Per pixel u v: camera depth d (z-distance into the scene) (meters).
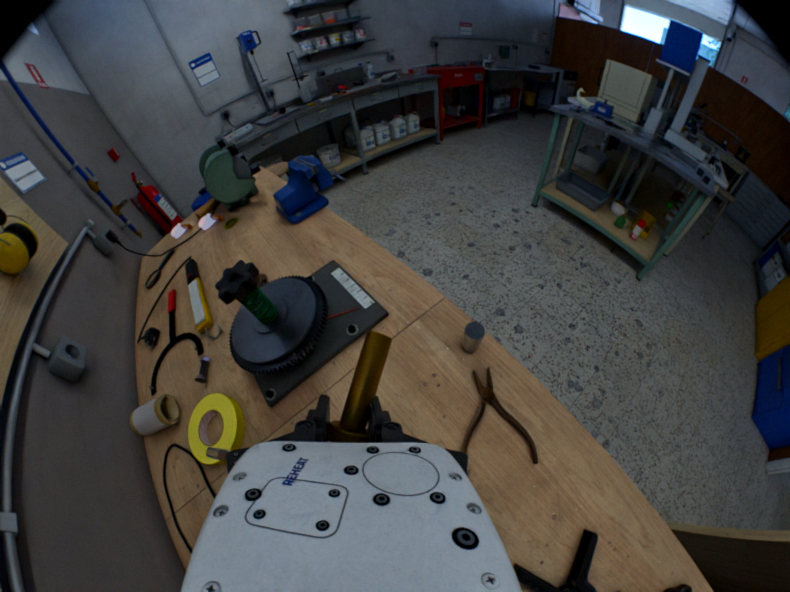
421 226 1.845
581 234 1.635
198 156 1.596
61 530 0.120
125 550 0.205
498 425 0.344
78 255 0.401
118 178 0.796
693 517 0.674
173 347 0.510
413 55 1.878
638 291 1.348
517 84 2.311
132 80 0.670
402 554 0.051
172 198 1.695
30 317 0.201
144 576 0.202
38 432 0.160
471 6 1.421
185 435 0.403
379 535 0.057
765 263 1.046
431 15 1.452
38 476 0.127
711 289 1.230
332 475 0.082
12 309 0.143
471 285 1.539
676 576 0.164
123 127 0.905
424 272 1.633
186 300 0.578
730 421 0.806
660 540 0.206
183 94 1.072
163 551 0.274
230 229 0.696
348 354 0.428
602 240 1.587
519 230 1.712
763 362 0.769
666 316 1.228
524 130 2.694
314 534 0.055
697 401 0.947
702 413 0.906
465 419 0.355
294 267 0.546
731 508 0.572
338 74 1.581
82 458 0.230
